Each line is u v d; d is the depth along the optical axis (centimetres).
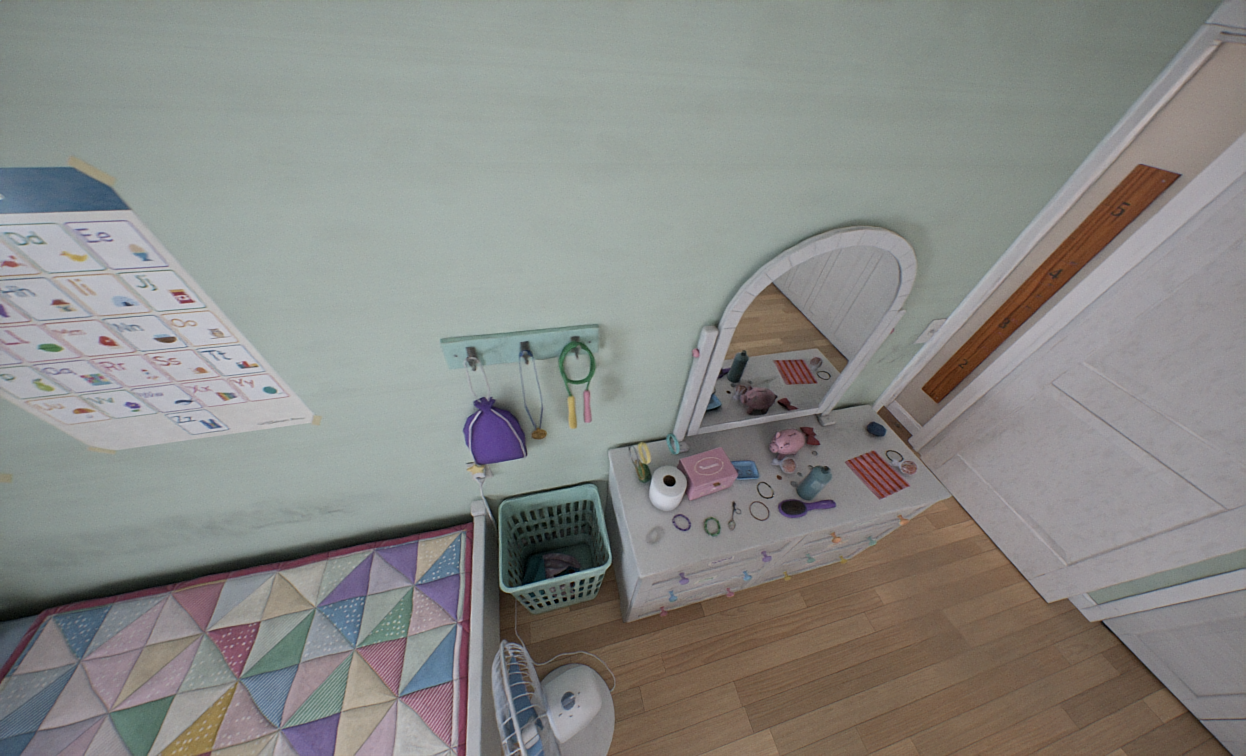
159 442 88.9
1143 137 148.4
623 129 66.1
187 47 47.3
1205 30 78.6
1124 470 155.1
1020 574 194.9
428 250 72.6
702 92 65.0
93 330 68.0
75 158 51.8
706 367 112.1
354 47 50.9
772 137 73.5
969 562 197.4
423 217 68.2
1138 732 152.6
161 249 61.8
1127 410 152.5
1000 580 192.0
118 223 58.0
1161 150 144.7
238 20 46.8
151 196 56.7
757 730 144.6
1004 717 152.9
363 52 51.5
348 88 53.7
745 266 94.9
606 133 65.9
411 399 99.0
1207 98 133.8
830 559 175.5
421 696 107.3
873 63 68.5
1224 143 131.7
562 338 94.6
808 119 72.8
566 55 57.0
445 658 113.6
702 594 158.1
